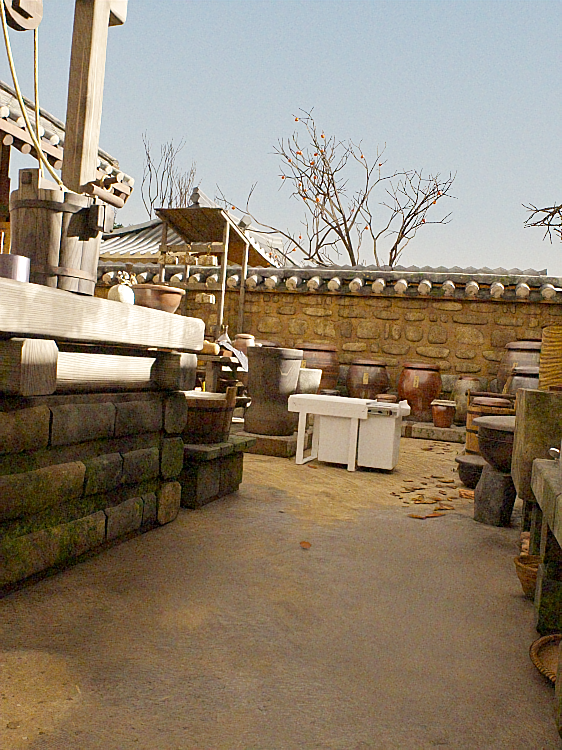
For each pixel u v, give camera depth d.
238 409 5.874
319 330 6.560
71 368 1.543
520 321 5.904
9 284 1.229
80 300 1.445
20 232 1.392
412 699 1.051
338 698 1.038
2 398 1.316
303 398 3.470
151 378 1.924
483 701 1.060
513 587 1.667
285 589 1.531
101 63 2.116
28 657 1.090
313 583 1.589
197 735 0.904
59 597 1.368
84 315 1.464
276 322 6.708
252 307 6.809
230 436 2.666
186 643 1.198
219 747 0.879
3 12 1.672
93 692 0.996
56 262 1.395
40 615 1.267
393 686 1.091
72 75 2.082
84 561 1.616
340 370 6.463
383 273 6.409
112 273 7.353
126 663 1.100
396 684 1.099
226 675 1.087
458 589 1.622
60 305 1.379
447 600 1.536
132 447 1.809
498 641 1.312
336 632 1.302
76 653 1.121
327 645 1.237
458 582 1.678
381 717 0.989
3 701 0.946
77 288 1.434
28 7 1.770
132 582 1.496
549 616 1.330
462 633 1.342
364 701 1.034
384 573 1.710
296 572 1.664
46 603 1.330
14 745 0.842
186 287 6.288
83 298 1.462
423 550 1.962
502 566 1.850
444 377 6.119
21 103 1.594
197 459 2.263
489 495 2.391
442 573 1.745
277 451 3.700
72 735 0.877
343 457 3.429
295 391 4.178
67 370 1.528
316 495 2.682
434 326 6.173
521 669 1.189
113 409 1.673
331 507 2.473
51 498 1.457
